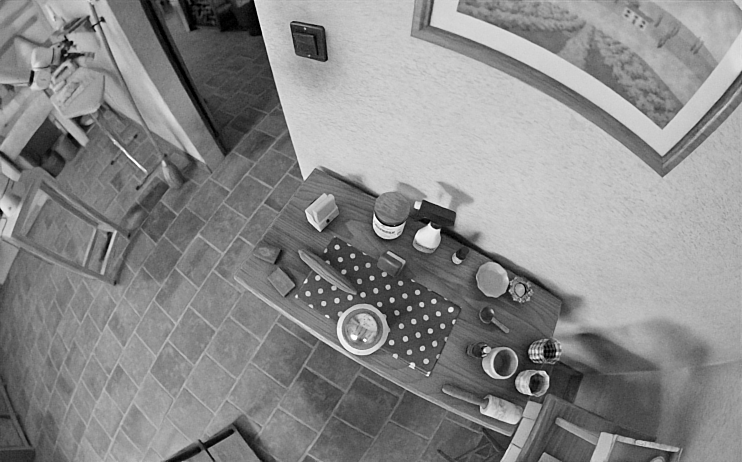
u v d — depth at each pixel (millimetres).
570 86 283
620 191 348
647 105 217
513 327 665
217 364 1300
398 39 384
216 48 2577
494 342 651
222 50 2541
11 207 675
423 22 327
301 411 1215
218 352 1326
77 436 968
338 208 813
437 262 745
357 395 1252
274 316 1416
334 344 661
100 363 1230
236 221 1647
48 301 1366
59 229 1640
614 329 656
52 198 1060
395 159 661
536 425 558
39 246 841
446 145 531
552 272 652
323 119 674
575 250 533
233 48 2538
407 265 742
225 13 2699
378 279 726
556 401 577
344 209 812
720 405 251
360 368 1311
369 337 560
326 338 666
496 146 459
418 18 321
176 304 1426
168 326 1370
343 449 1133
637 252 404
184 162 1859
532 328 660
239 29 2755
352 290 692
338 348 658
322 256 751
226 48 2554
